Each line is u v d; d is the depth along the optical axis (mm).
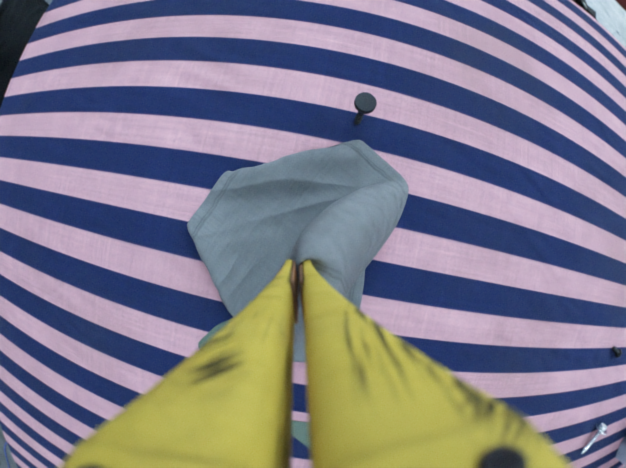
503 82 263
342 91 260
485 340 266
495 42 262
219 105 258
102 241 258
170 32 256
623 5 276
